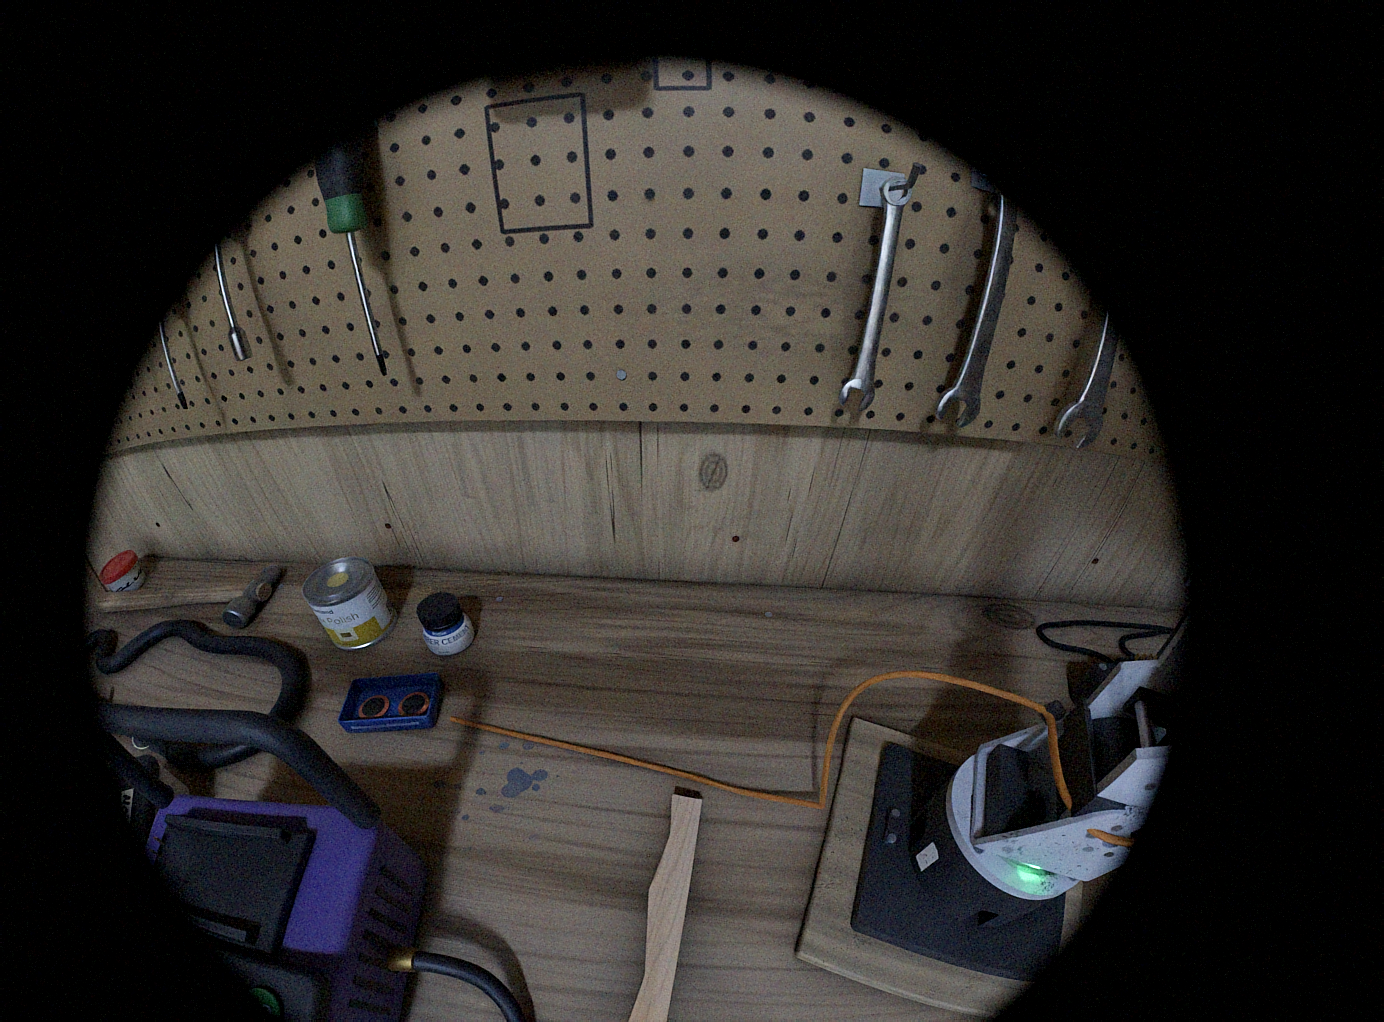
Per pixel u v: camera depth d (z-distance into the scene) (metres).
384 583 0.571
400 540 0.570
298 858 0.235
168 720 0.190
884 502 0.461
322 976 0.194
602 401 0.397
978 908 0.249
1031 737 0.249
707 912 0.307
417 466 0.494
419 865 0.306
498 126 0.267
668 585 0.551
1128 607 0.496
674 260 0.318
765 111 0.247
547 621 0.514
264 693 0.451
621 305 0.344
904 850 0.303
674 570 0.553
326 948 0.209
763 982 0.274
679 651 0.477
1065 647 0.452
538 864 0.334
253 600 0.530
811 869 0.324
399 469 0.499
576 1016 0.264
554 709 0.431
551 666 0.468
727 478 0.464
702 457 0.452
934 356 0.338
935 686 0.433
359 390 0.410
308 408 0.427
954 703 0.418
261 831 0.235
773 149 0.263
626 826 0.353
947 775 0.340
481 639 0.498
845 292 0.318
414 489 0.515
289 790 0.375
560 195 0.296
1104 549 0.457
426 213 0.308
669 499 0.488
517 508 0.518
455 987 0.275
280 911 0.214
